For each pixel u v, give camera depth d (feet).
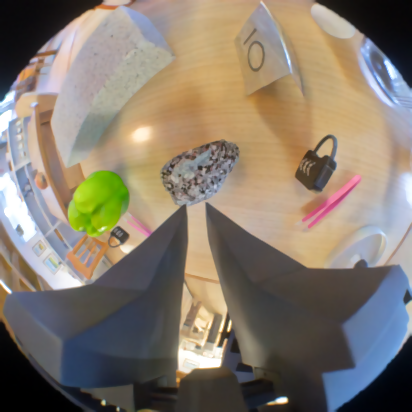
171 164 0.398
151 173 0.532
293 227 0.479
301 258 0.553
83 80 0.187
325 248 0.481
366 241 0.355
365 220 0.340
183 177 0.404
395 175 0.185
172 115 0.377
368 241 0.350
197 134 0.397
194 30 0.173
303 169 0.315
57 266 10.897
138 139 0.457
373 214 0.311
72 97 0.228
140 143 0.466
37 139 0.741
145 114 0.392
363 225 0.354
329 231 0.433
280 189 0.418
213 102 0.326
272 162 0.380
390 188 0.222
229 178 0.453
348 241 0.383
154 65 0.240
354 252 0.408
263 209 0.479
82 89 0.209
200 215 0.581
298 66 0.181
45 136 0.933
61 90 0.201
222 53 0.223
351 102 0.173
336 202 0.350
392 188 0.215
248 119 0.330
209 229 0.211
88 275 2.287
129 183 0.602
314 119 0.263
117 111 0.387
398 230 0.252
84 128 0.326
